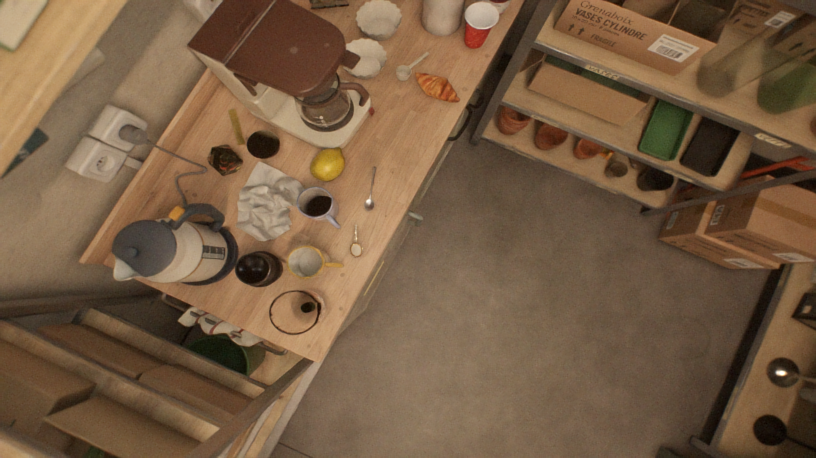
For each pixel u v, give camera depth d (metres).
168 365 0.908
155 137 0.959
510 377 1.784
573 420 1.757
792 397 1.647
